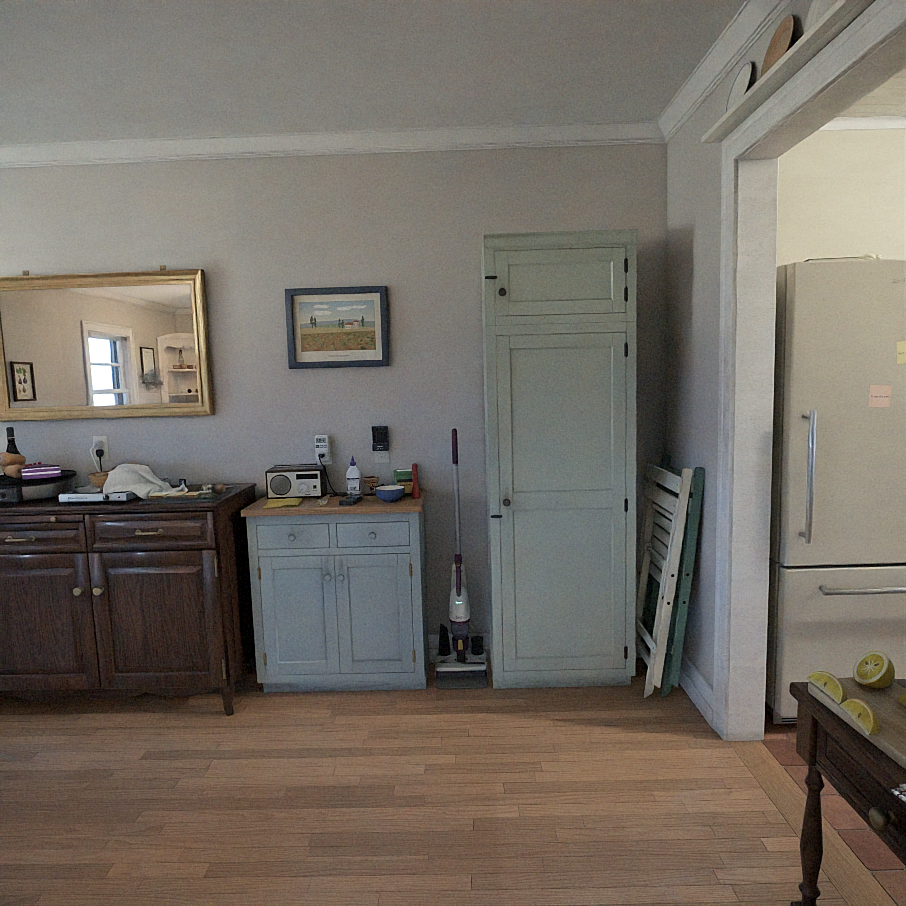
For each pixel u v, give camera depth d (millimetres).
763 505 2249
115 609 2564
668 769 2191
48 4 1792
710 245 2385
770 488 2247
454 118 2684
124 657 2586
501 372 2577
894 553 2277
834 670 2328
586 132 2795
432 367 2955
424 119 2685
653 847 1830
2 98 2357
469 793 2098
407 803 2056
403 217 2882
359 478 2934
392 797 2088
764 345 2188
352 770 2241
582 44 2110
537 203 2868
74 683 2599
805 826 1005
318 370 2962
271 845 1883
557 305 2547
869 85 1584
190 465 3019
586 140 2822
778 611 2351
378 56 2150
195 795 2124
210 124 2665
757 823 1912
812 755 973
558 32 2031
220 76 2253
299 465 3013
